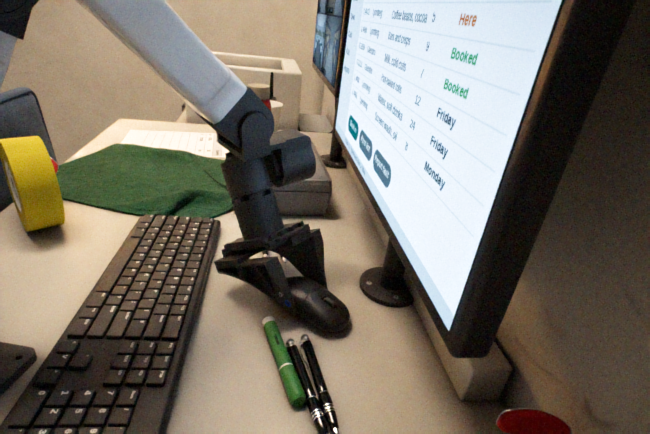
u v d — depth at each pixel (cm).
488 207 24.3
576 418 34.5
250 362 45.0
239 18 166.2
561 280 36.8
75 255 58.9
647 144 29.1
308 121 159.3
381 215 45.6
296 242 51.4
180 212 73.0
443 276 29.7
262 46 172.4
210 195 77.7
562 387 36.1
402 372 46.1
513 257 24.5
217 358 45.0
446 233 29.5
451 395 43.9
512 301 43.7
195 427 37.5
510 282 25.4
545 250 39.0
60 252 59.1
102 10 34.2
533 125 20.8
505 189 22.8
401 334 51.7
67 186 77.3
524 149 21.4
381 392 43.3
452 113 29.3
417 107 35.9
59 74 168.0
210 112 43.1
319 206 77.3
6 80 166.8
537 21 20.5
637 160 29.8
